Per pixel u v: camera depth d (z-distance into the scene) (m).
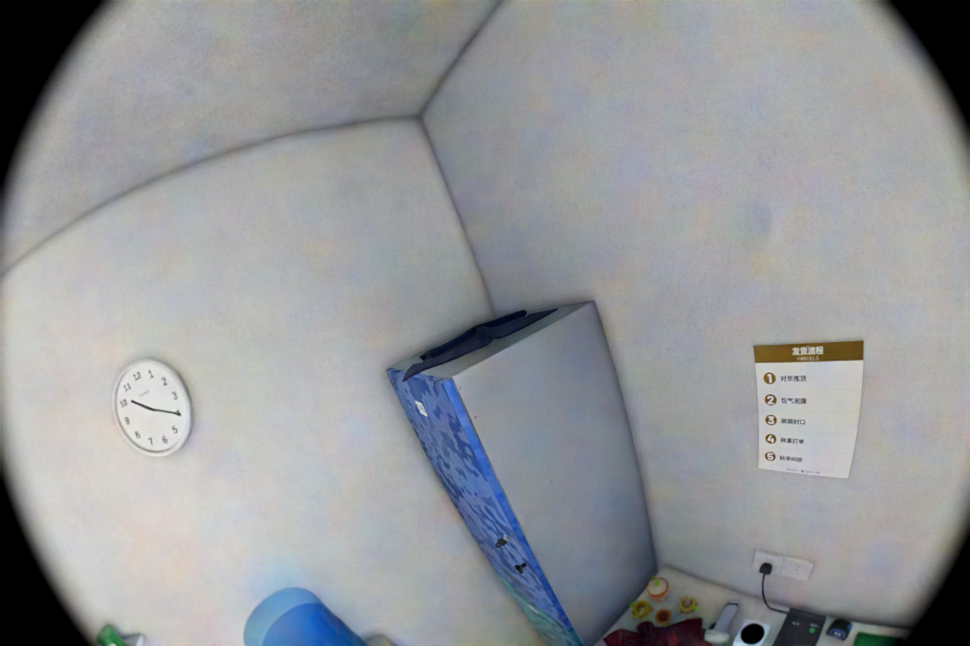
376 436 0.882
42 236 0.278
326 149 0.831
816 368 0.381
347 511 0.809
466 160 0.912
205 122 0.496
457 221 1.068
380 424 0.892
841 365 0.340
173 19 0.194
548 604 0.681
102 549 0.332
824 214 0.303
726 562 0.650
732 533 0.616
